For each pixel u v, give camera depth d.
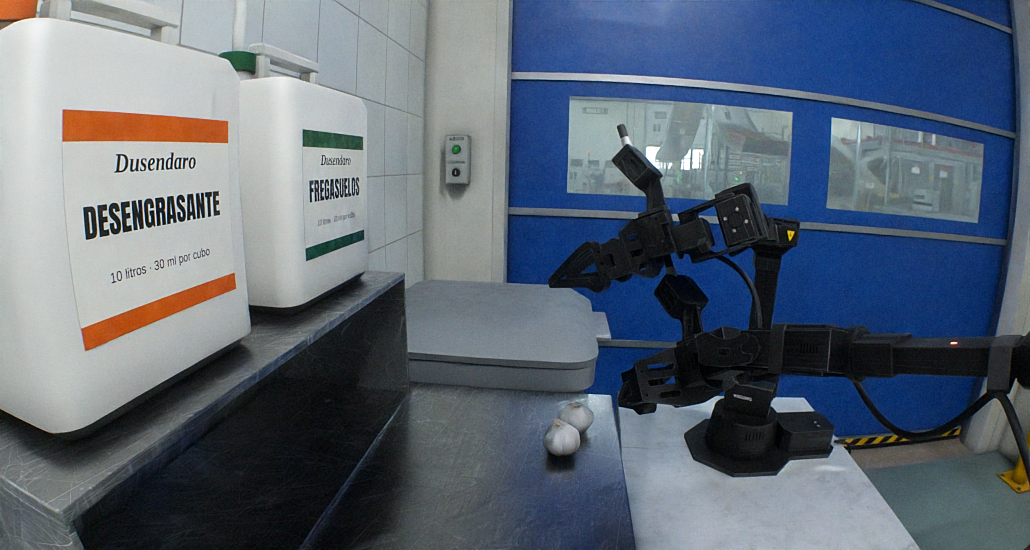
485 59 1.636
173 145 0.306
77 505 0.180
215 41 0.598
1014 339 0.218
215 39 0.597
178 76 0.301
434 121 1.696
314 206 0.537
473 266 1.783
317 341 0.796
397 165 1.449
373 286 0.667
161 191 0.299
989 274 1.712
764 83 1.687
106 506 0.402
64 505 0.173
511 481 0.572
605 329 1.050
